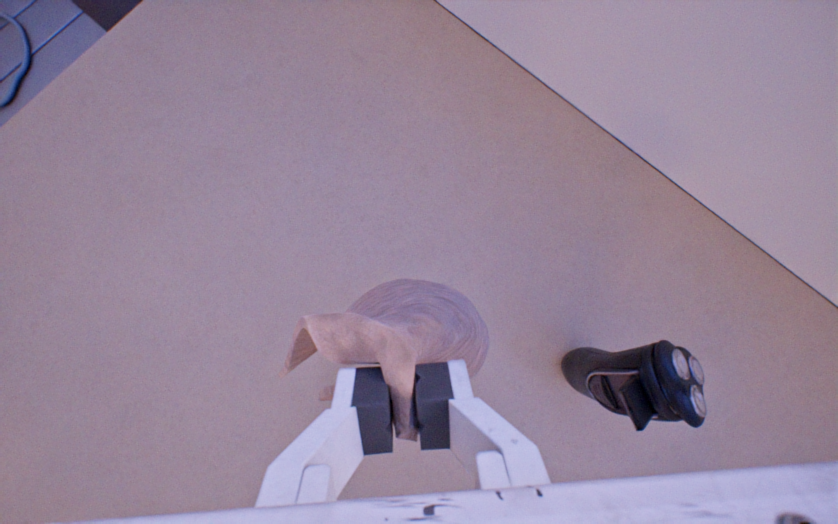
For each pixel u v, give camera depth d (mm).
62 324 429
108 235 447
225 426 421
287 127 478
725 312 470
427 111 491
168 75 481
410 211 470
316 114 483
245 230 456
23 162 455
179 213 455
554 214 478
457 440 105
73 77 474
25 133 460
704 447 444
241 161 469
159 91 477
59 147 460
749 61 329
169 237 450
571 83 475
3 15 675
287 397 429
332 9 507
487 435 92
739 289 475
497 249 468
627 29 376
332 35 501
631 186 489
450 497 72
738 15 308
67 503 402
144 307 436
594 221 479
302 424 426
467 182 479
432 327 134
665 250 478
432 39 507
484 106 496
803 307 476
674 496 69
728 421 450
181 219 454
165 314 436
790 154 368
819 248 429
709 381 456
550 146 492
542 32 444
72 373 422
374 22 507
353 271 455
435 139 486
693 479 72
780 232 446
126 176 459
